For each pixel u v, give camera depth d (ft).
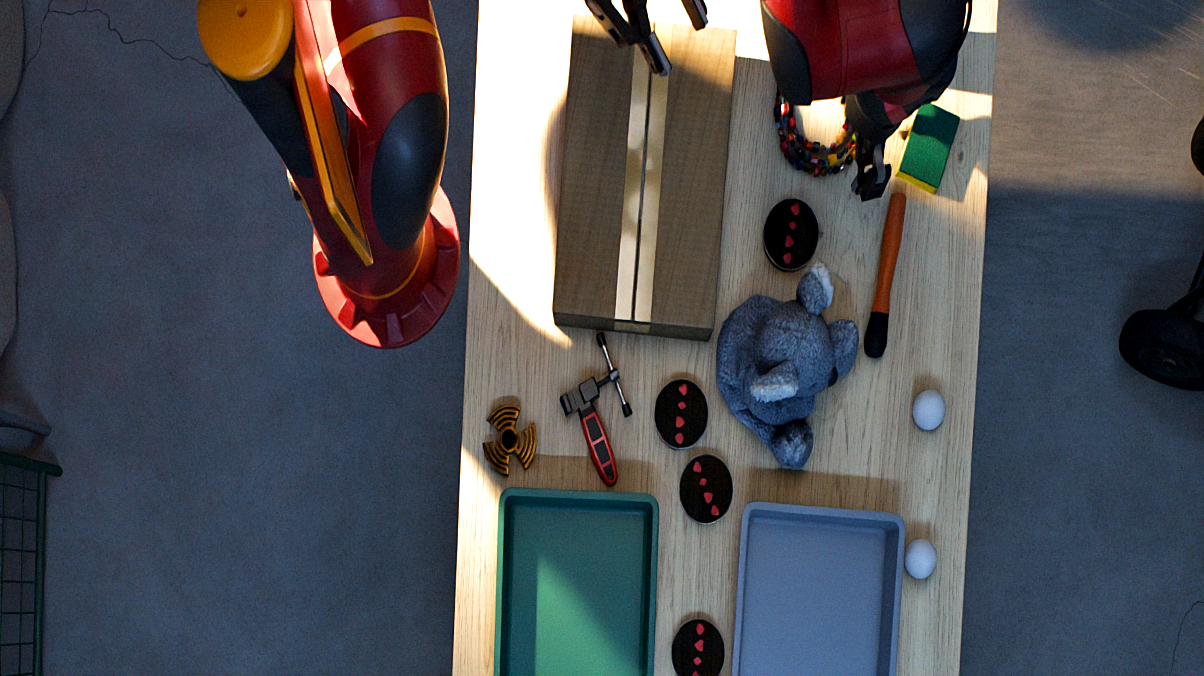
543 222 4.878
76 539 7.856
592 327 4.841
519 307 4.894
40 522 7.603
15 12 7.273
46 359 7.822
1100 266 7.549
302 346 7.756
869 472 4.864
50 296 7.807
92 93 7.750
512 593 4.926
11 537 7.622
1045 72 7.521
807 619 4.884
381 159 3.738
